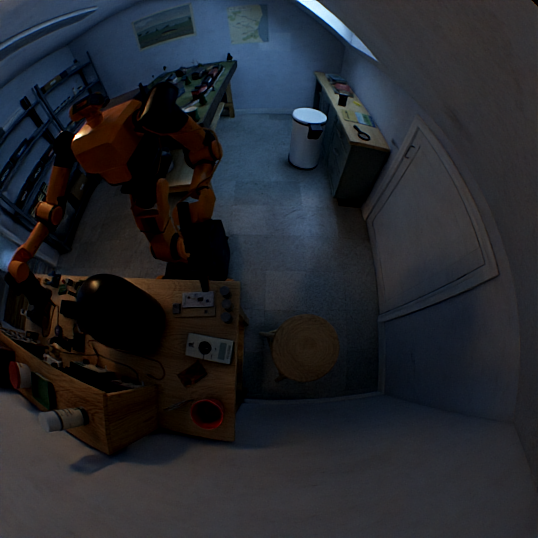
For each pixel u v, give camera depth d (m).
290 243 1.753
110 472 0.259
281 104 2.307
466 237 0.623
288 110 2.387
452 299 0.722
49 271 1.781
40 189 1.274
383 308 1.463
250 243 1.764
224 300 0.735
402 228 1.207
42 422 0.204
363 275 1.642
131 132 0.459
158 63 1.503
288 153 2.125
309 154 1.827
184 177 1.692
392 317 1.287
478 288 0.550
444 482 0.170
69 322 0.773
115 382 0.602
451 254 0.744
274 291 1.626
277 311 1.576
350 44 0.977
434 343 0.821
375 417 0.807
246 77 1.899
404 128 0.940
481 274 0.527
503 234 0.377
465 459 0.202
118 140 0.442
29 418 0.258
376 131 1.229
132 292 0.614
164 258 1.073
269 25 1.152
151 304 0.691
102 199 2.068
